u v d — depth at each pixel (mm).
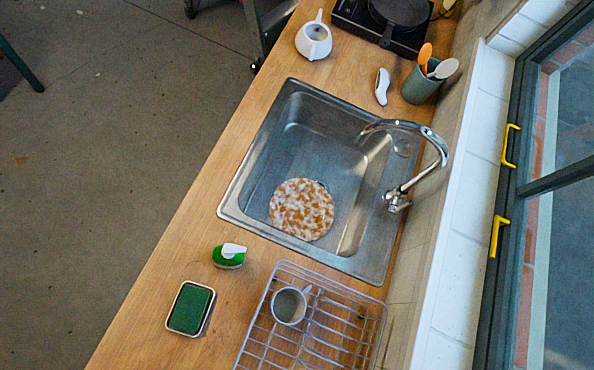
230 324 829
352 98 1162
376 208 1024
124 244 1680
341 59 1216
